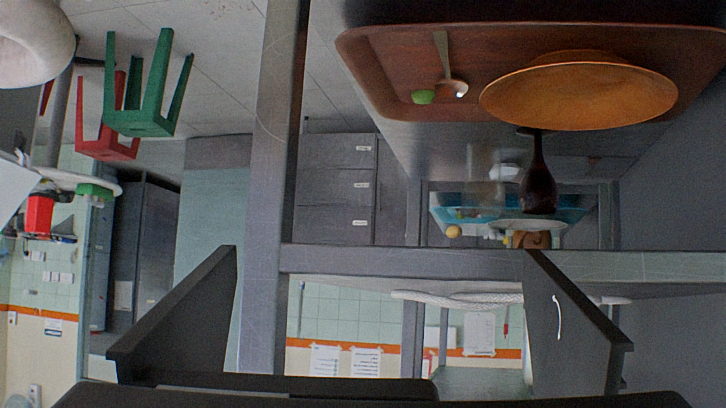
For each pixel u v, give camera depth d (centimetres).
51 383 471.2
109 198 289.0
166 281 641.9
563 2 52.3
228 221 446.7
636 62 61.9
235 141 456.6
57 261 488.3
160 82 270.6
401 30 56.1
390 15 58.1
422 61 67.4
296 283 439.6
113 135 327.3
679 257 39.0
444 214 174.1
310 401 8.6
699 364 68.1
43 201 261.1
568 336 12.5
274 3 48.9
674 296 77.6
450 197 155.4
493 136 98.1
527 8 54.3
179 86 302.3
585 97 71.5
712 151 66.9
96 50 298.3
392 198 384.5
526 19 56.6
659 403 8.1
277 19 48.6
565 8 53.4
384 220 383.2
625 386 10.6
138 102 302.3
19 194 203.5
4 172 187.3
